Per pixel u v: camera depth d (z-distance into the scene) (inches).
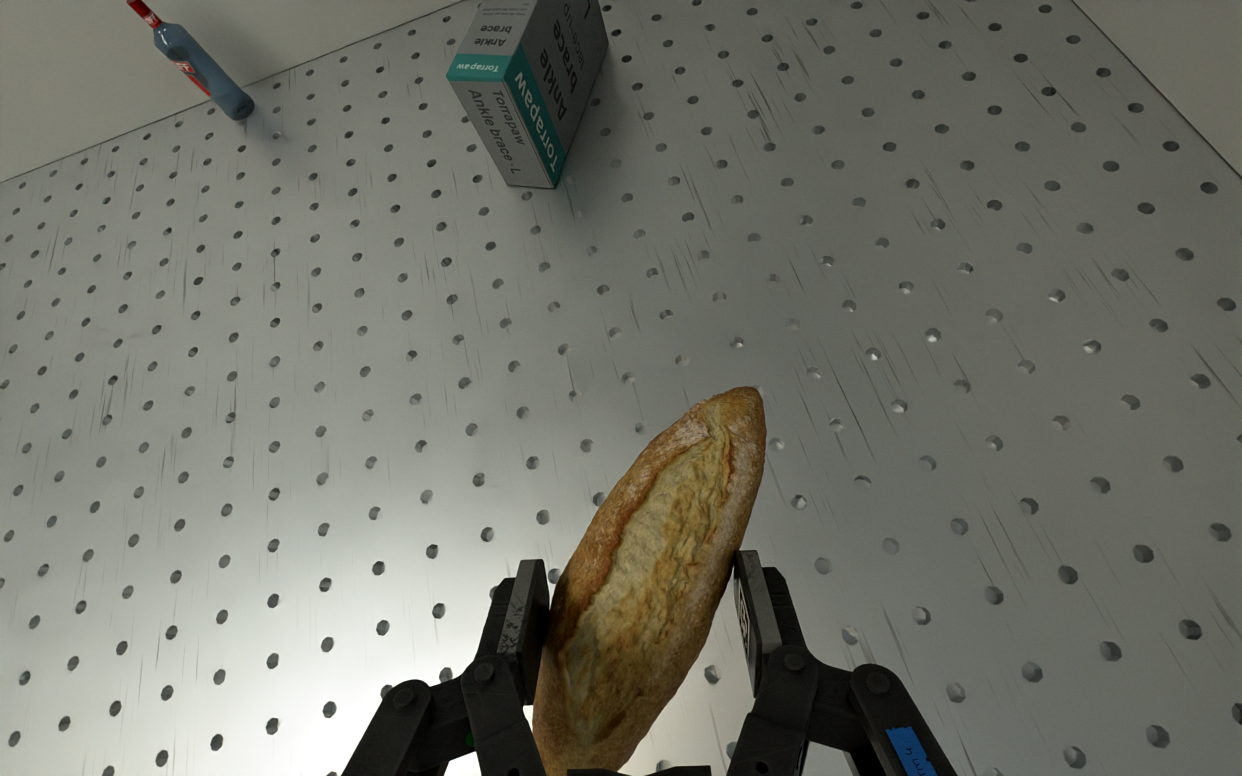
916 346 18.87
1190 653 14.52
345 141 28.51
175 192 29.70
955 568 16.26
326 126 29.25
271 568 20.56
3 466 24.98
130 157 31.65
